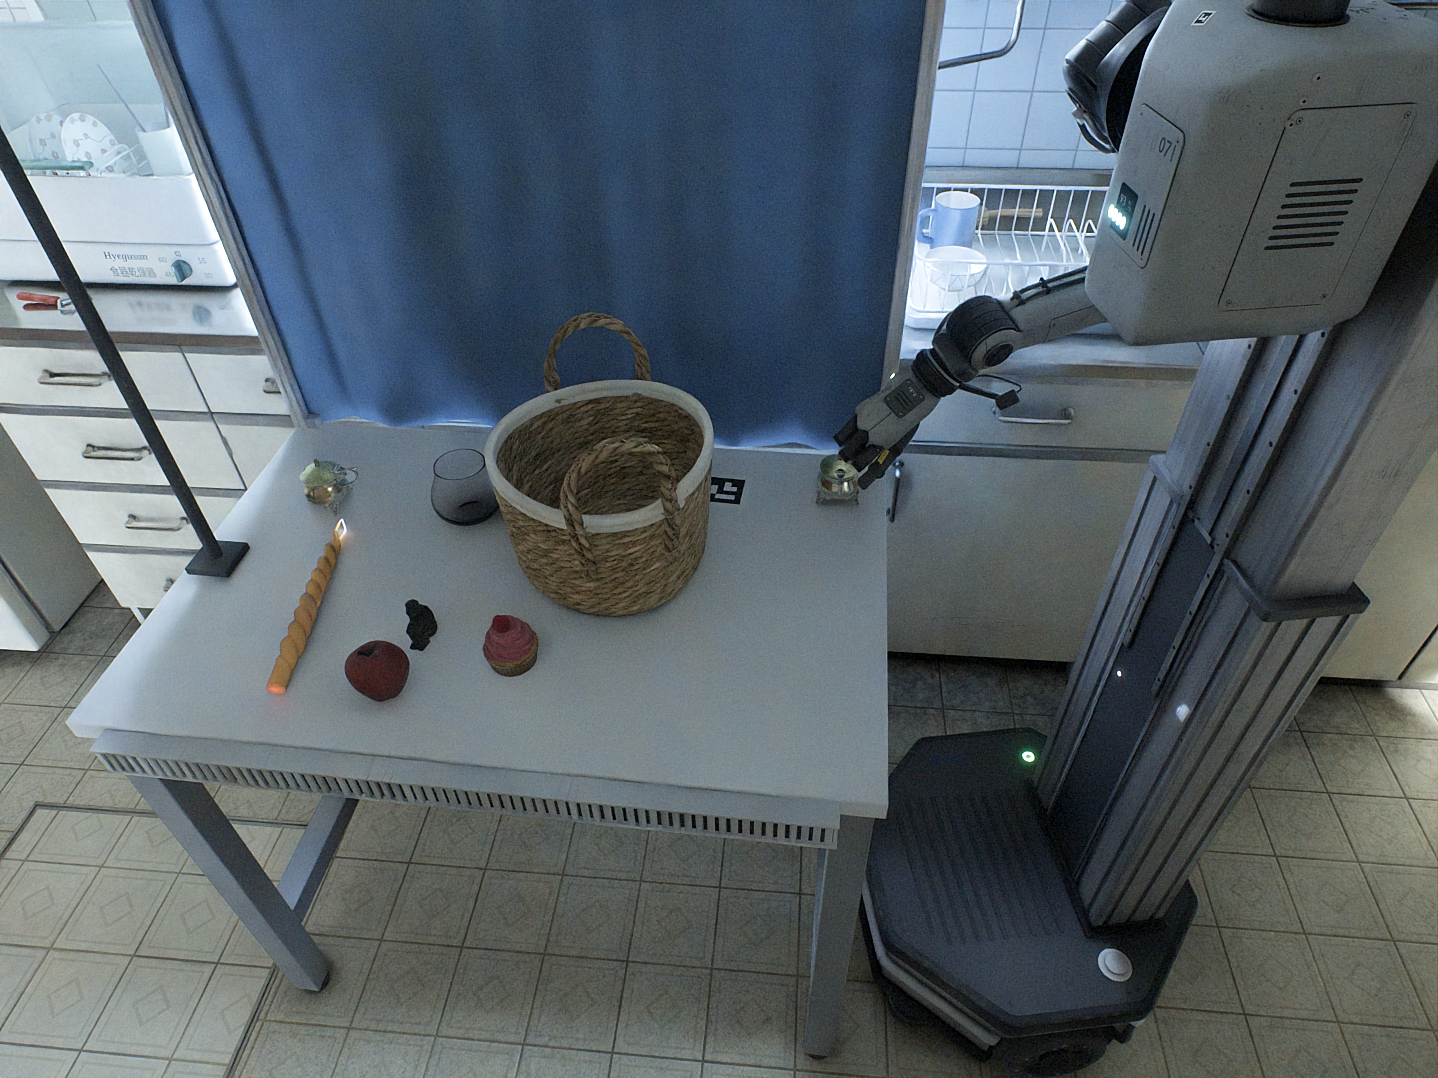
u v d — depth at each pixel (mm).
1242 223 685
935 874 1486
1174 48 707
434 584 1227
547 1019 1571
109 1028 1571
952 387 1117
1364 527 884
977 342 1069
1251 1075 1491
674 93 1109
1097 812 1353
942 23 993
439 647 1146
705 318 1302
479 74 1131
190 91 1174
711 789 996
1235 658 993
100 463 1866
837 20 1036
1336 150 652
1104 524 1738
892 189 1154
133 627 2251
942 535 1792
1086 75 829
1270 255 702
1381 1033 1534
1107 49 818
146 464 1857
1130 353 1522
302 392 1473
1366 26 650
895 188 1152
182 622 1183
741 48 1060
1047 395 1562
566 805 1004
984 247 1807
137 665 1132
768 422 1412
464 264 1288
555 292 1313
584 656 1131
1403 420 797
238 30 1126
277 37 1118
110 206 1635
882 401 1139
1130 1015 1331
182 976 1633
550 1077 1505
